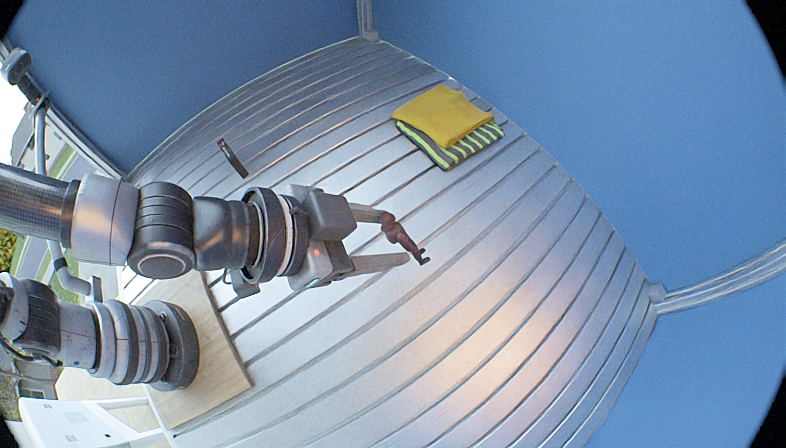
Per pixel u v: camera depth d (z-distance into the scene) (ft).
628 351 0.973
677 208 0.756
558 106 1.285
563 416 0.865
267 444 0.861
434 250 1.311
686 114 0.471
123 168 1.581
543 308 1.152
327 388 1.022
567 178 1.514
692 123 0.456
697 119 0.413
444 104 1.673
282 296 1.216
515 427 0.884
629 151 0.964
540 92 1.341
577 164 1.414
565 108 1.245
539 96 1.370
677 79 0.421
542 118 1.469
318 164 1.563
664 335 0.817
